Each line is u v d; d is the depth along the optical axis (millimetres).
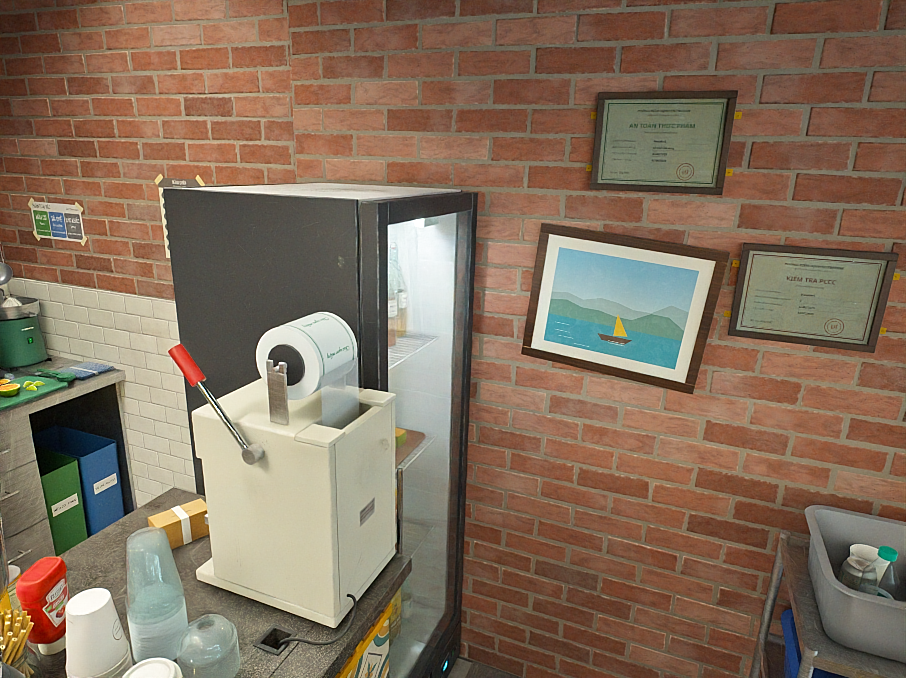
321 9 1779
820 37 1351
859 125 1364
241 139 2008
